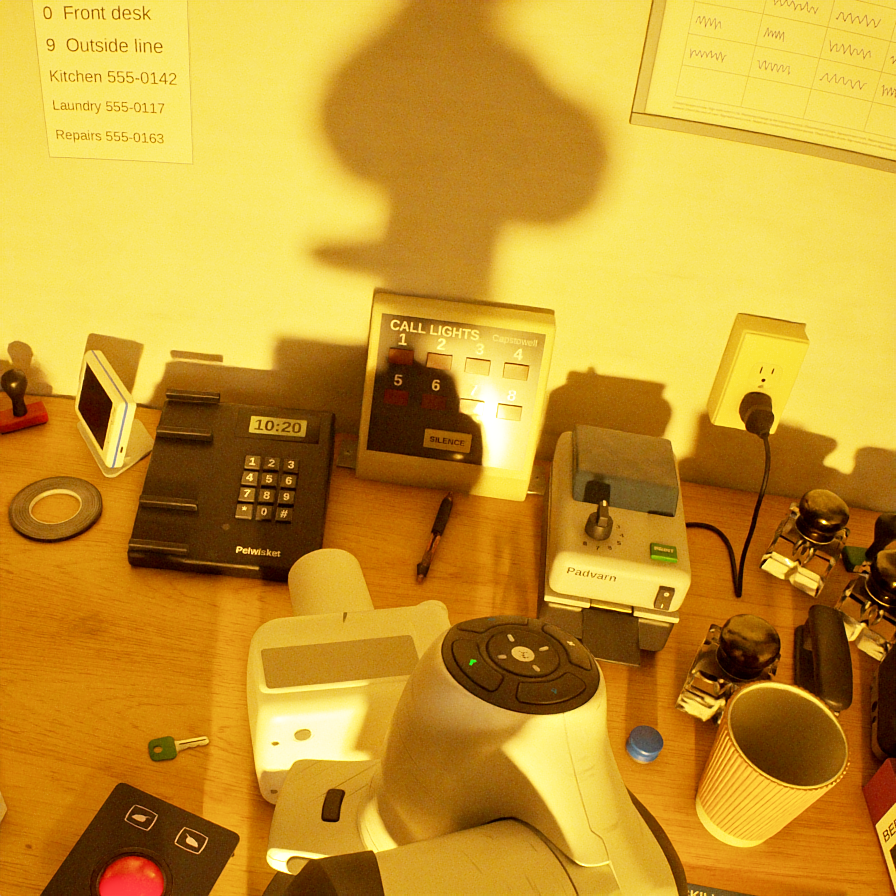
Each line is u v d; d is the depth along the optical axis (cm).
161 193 93.4
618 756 74.8
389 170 87.0
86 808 71.1
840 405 92.2
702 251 85.1
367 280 95.5
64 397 114.4
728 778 64.0
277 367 105.1
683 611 87.2
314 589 75.4
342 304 98.0
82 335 107.5
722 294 87.5
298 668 65.6
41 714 77.9
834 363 89.2
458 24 76.2
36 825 69.8
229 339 103.9
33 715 77.8
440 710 37.7
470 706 36.3
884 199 76.7
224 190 91.9
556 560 79.0
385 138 84.9
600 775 35.5
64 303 105.0
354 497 99.6
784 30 69.3
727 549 93.8
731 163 78.7
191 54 82.9
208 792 72.5
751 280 85.7
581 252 88.2
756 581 90.2
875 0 65.3
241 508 92.1
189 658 82.8
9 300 106.1
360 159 86.8
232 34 80.9
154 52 83.1
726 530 96.1
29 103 89.1
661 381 95.7
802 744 67.0
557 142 81.5
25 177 95.0
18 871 66.8
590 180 83.2
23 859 67.6
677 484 82.2
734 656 72.6
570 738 35.5
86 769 73.9
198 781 73.2
